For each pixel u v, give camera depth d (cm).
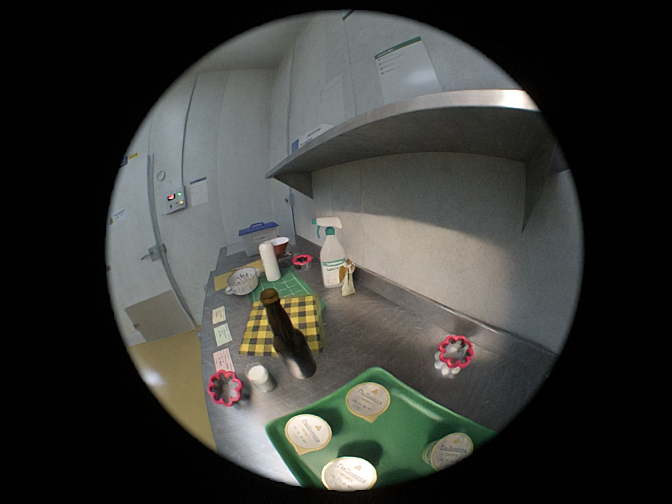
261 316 44.6
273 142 127.4
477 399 12.7
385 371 25.3
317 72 49.0
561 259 9.0
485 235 27.9
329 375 27.7
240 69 62.3
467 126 12.1
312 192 86.7
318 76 50.1
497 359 19.0
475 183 26.4
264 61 66.7
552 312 10.2
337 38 26.0
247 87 85.1
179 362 64.1
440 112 11.1
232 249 119.8
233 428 9.7
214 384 16.1
